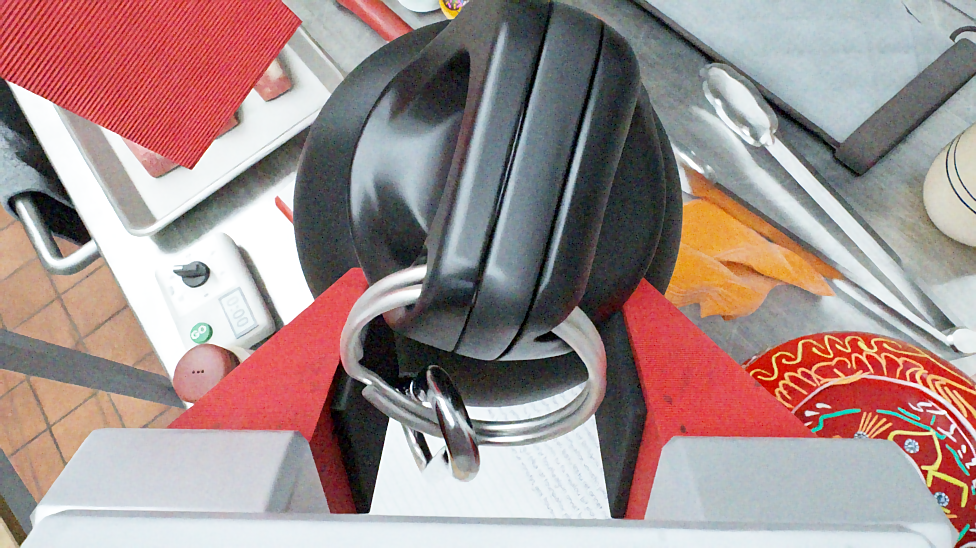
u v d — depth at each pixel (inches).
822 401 12.98
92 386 33.88
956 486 12.09
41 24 2.36
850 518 2.03
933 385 12.66
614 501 3.20
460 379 4.70
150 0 2.54
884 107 17.31
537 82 1.98
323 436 2.74
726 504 2.08
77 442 55.57
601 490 15.95
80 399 57.12
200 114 2.92
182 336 18.16
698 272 16.36
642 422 2.80
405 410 2.98
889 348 13.16
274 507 2.14
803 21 18.86
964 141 15.54
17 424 56.97
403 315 2.34
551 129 1.98
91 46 2.50
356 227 3.13
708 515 2.05
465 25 2.56
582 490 15.98
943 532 2.00
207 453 2.30
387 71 4.56
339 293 3.50
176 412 55.47
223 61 2.85
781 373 13.22
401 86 3.07
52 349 30.90
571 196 2.02
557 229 2.02
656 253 4.71
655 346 3.04
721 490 2.13
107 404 56.59
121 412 56.13
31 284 62.57
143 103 2.73
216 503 2.12
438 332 2.31
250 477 2.21
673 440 2.35
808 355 13.28
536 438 2.89
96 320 60.05
